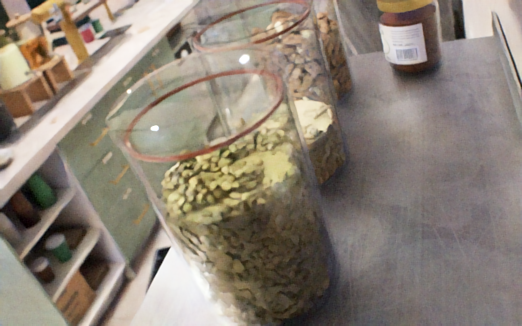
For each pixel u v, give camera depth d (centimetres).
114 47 291.7
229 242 29.0
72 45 290.9
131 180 265.3
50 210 218.8
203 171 33.0
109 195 246.9
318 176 43.9
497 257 32.4
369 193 41.8
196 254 30.8
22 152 208.5
